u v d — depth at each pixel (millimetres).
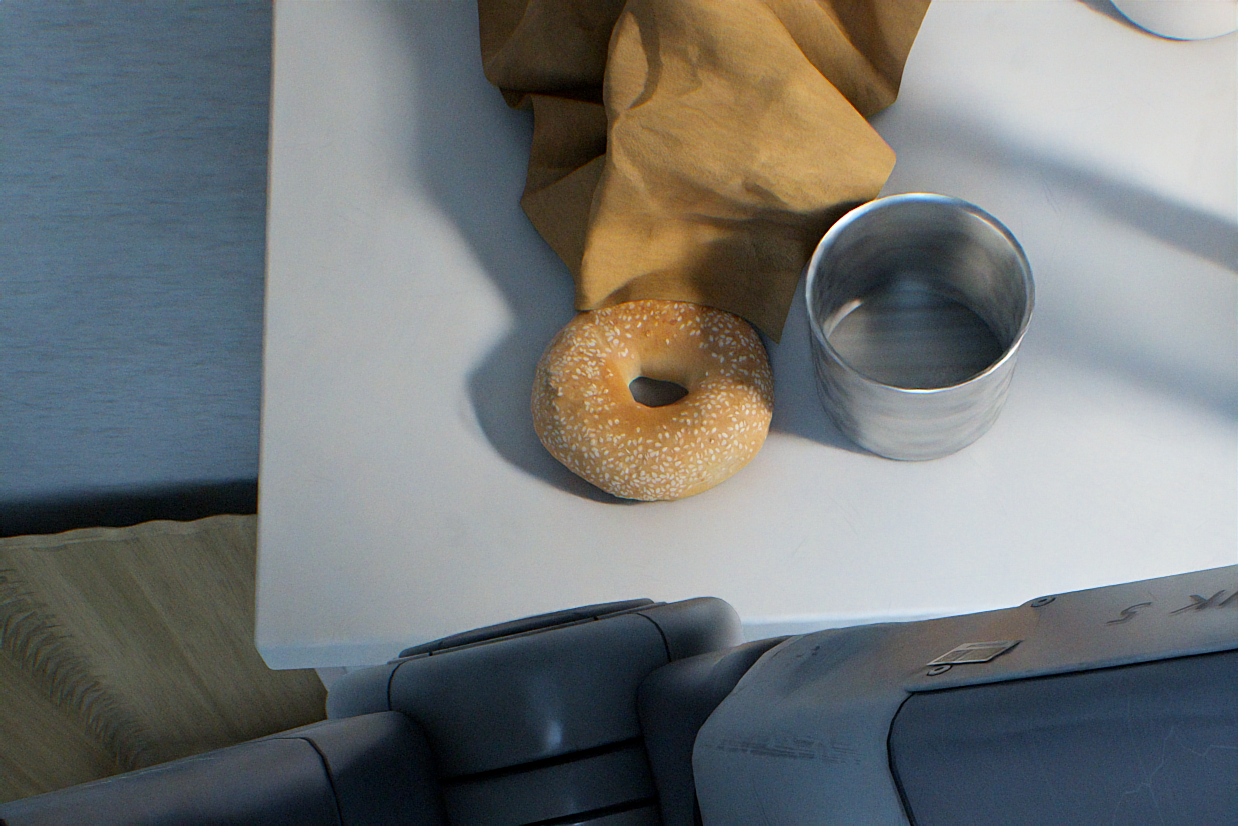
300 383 780
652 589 754
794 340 785
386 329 787
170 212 1122
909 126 814
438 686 416
